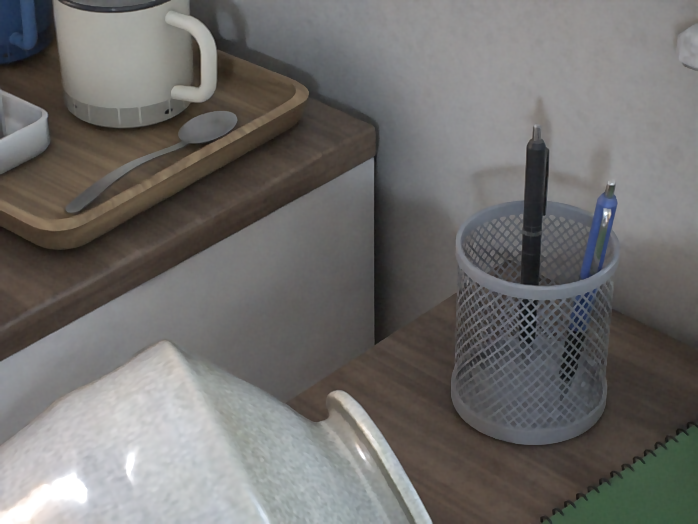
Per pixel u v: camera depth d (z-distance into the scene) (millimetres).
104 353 959
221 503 544
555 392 912
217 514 542
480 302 987
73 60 1025
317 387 922
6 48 1106
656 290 984
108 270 932
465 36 1006
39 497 564
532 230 885
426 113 1057
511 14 974
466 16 999
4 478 582
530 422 891
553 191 1009
